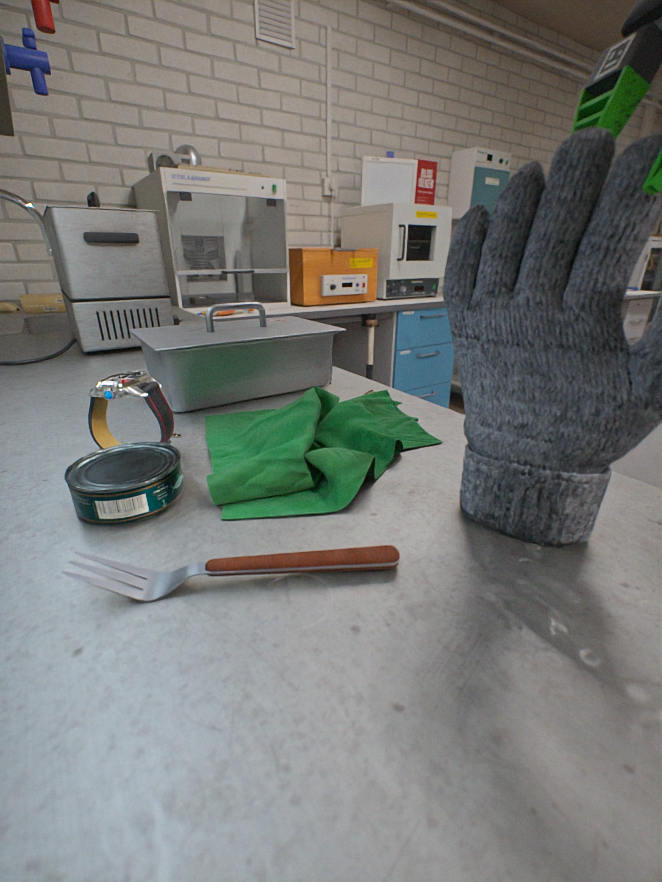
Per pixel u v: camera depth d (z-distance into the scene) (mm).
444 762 171
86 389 633
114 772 167
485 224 263
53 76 1601
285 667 210
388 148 2461
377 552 268
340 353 2574
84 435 474
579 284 242
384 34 2225
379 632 229
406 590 258
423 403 578
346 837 149
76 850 145
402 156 2525
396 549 272
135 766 169
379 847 146
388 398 545
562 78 3016
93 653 217
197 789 162
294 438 402
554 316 251
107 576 249
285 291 1889
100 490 302
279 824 152
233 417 523
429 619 237
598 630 231
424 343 2254
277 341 570
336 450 360
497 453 296
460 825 152
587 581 265
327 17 2050
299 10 1976
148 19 1697
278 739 179
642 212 216
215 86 1894
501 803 158
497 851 145
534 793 161
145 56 1728
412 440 459
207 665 211
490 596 253
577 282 245
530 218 247
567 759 172
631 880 139
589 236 234
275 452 357
